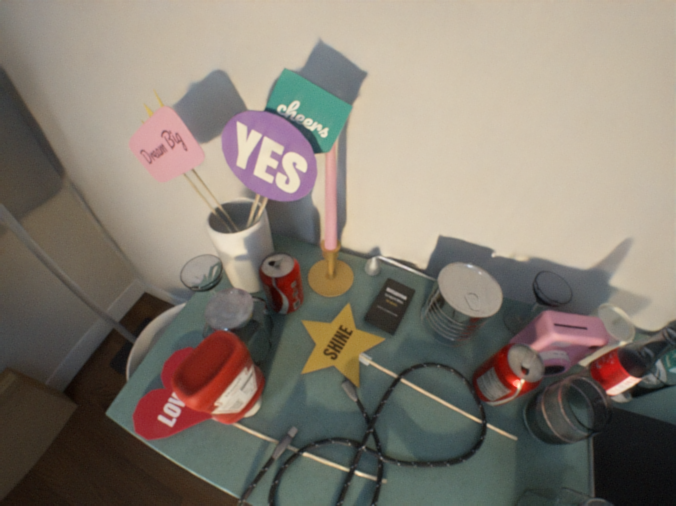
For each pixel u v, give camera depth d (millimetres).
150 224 840
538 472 307
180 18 348
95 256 1089
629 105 250
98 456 841
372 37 306
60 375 971
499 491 295
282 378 397
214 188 603
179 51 389
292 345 434
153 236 895
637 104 245
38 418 781
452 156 380
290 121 271
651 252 356
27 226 777
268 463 306
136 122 532
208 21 343
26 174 735
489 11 248
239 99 423
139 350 905
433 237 497
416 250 534
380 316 459
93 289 1108
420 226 489
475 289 398
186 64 403
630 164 292
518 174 363
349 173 459
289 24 321
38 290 855
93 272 1094
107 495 755
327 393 385
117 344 1183
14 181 701
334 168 349
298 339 442
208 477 298
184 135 310
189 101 454
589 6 207
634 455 299
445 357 429
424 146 384
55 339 949
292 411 365
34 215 795
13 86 578
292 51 346
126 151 614
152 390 361
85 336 1086
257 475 296
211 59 386
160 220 796
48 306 905
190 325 447
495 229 440
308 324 456
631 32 205
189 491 819
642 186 302
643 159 280
